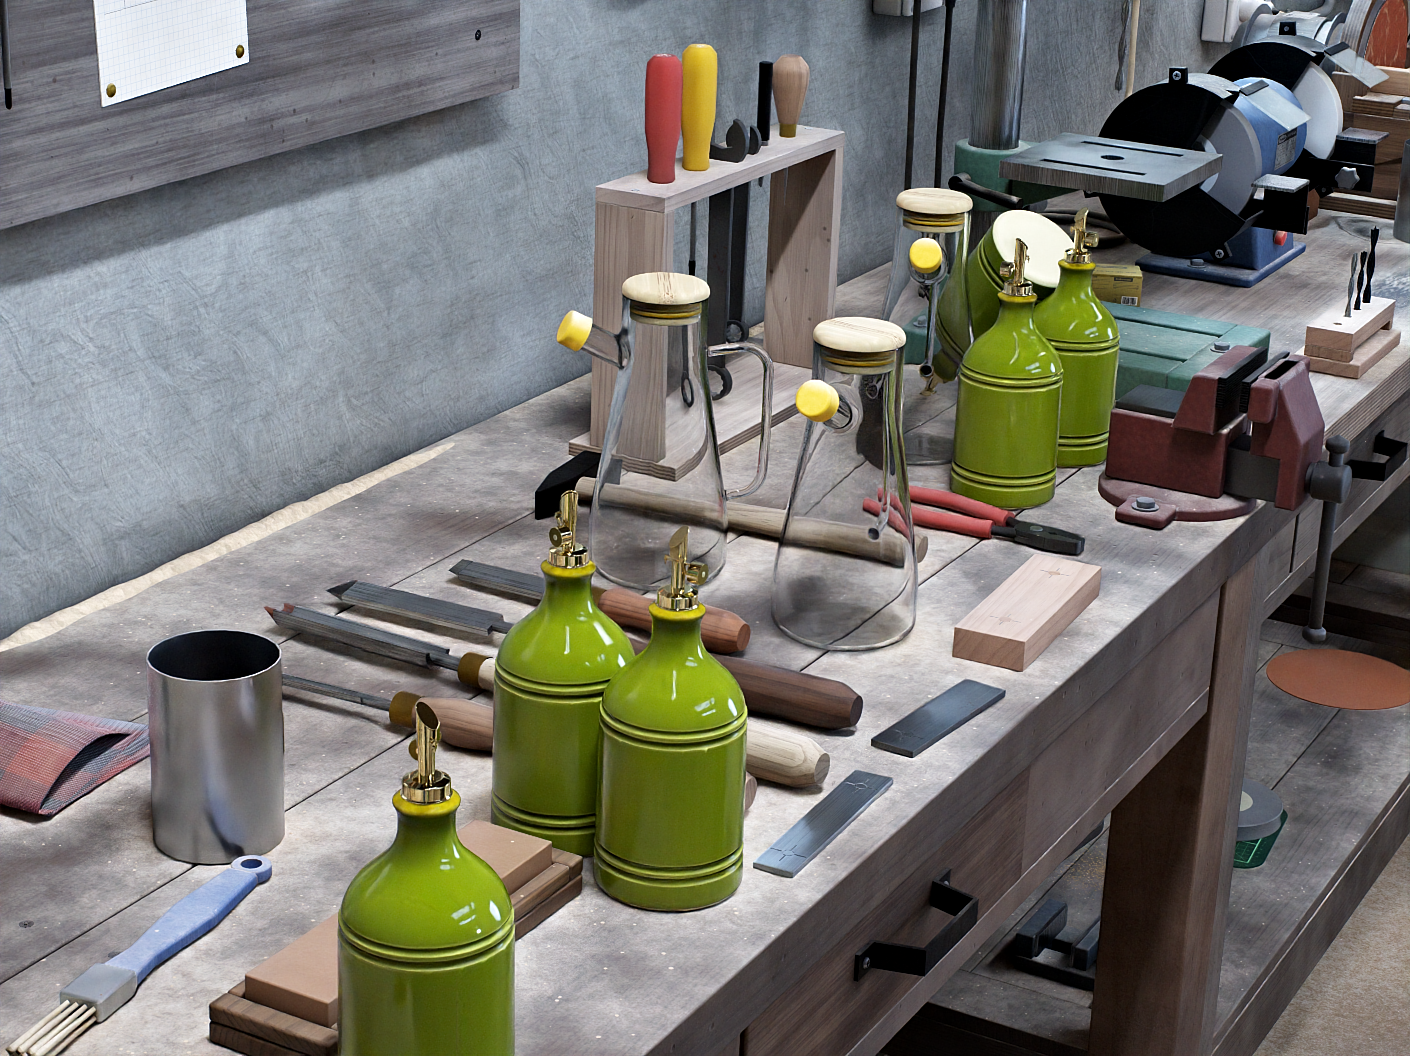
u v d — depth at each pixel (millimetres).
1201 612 2148
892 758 1619
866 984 1650
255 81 1815
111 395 1794
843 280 2787
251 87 1812
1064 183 2411
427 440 2148
